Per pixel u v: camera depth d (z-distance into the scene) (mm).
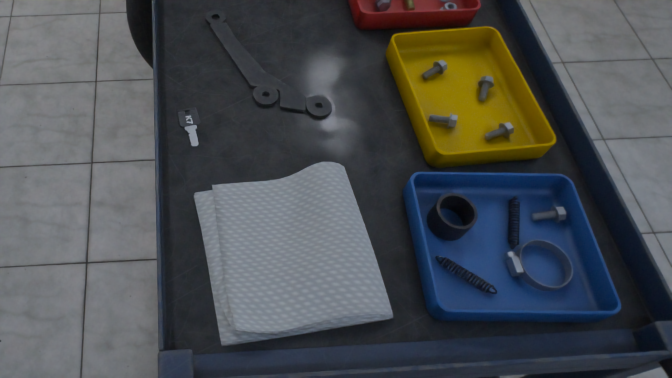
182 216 543
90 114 1636
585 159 566
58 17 1847
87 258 1399
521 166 577
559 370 479
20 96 1669
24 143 1580
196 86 630
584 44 1802
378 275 499
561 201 546
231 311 475
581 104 1672
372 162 578
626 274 516
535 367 460
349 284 482
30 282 1364
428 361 474
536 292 503
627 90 1702
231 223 535
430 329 487
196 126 599
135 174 1529
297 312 481
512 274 508
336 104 618
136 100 1665
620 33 1830
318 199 527
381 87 632
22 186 1506
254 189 555
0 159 1551
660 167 1556
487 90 615
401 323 490
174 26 680
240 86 631
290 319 479
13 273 1375
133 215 1463
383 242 531
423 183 552
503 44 629
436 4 701
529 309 495
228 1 704
